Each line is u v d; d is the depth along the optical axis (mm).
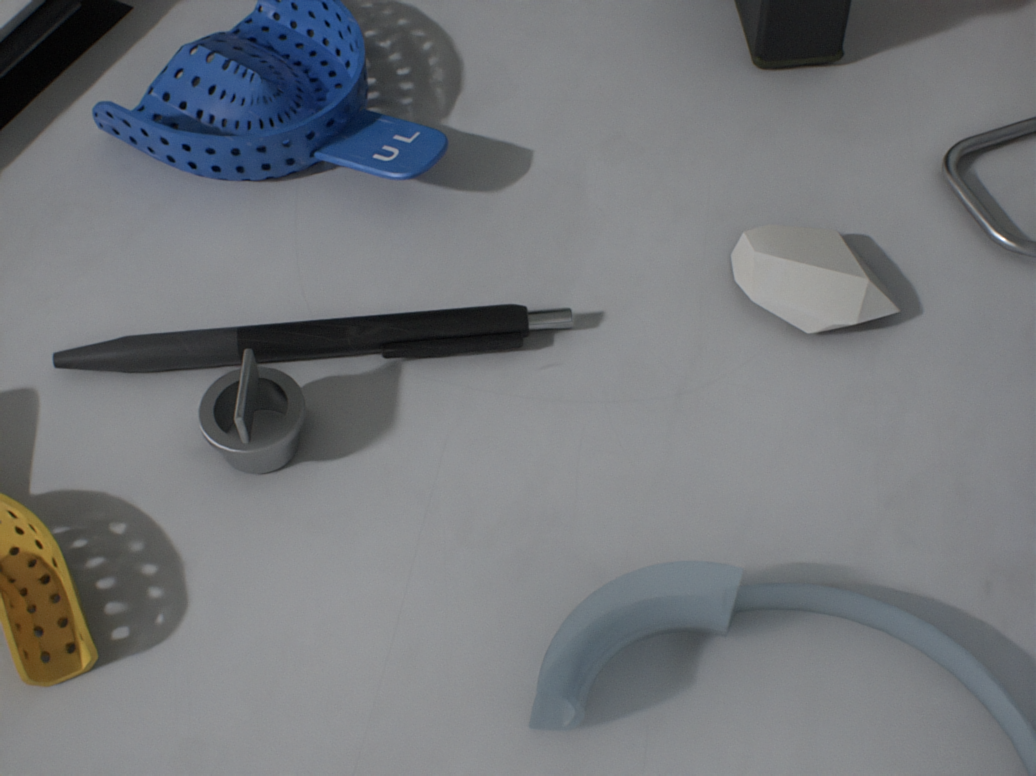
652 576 350
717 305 399
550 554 355
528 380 386
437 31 470
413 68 460
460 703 332
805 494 363
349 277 409
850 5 437
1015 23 464
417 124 423
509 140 439
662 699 331
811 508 360
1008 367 384
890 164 429
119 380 390
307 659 340
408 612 346
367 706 333
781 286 391
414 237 417
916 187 423
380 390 385
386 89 454
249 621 346
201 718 332
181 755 327
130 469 373
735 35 464
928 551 352
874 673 334
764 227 405
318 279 409
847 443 371
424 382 386
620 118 444
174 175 435
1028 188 422
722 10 472
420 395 384
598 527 359
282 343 385
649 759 323
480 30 469
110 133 438
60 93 458
